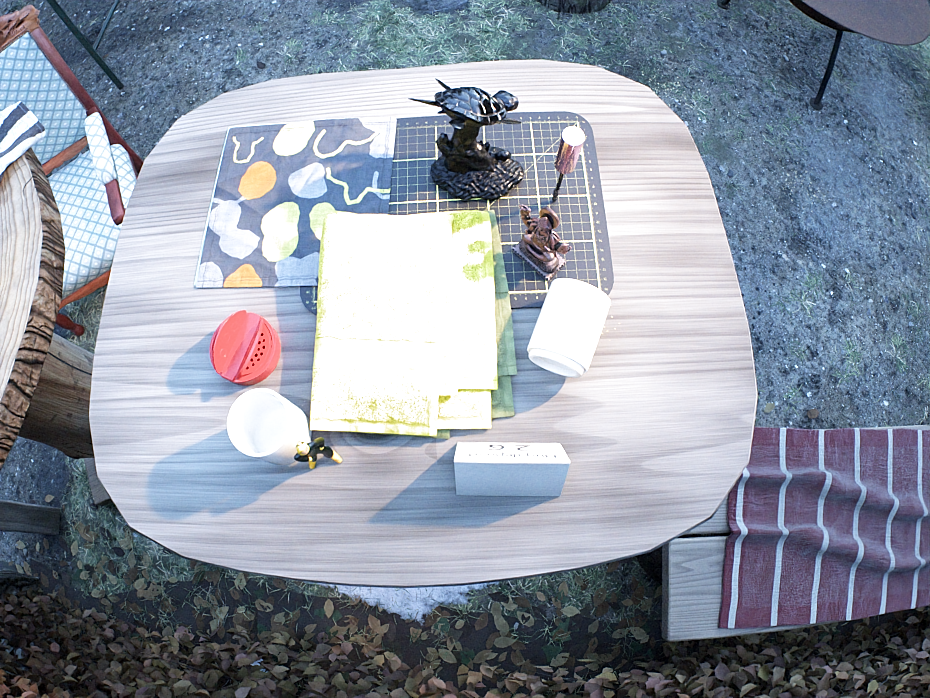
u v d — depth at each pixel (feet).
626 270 1.862
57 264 1.955
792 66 5.961
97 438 1.803
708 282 1.838
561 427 1.742
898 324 5.079
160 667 3.309
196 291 1.921
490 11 6.293
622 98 2.042
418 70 2.117
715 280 1.839
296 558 1.678
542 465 1.531
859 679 2.682
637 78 5.945
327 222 1.798
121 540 4.908
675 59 6.008
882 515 3.209
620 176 1.954
